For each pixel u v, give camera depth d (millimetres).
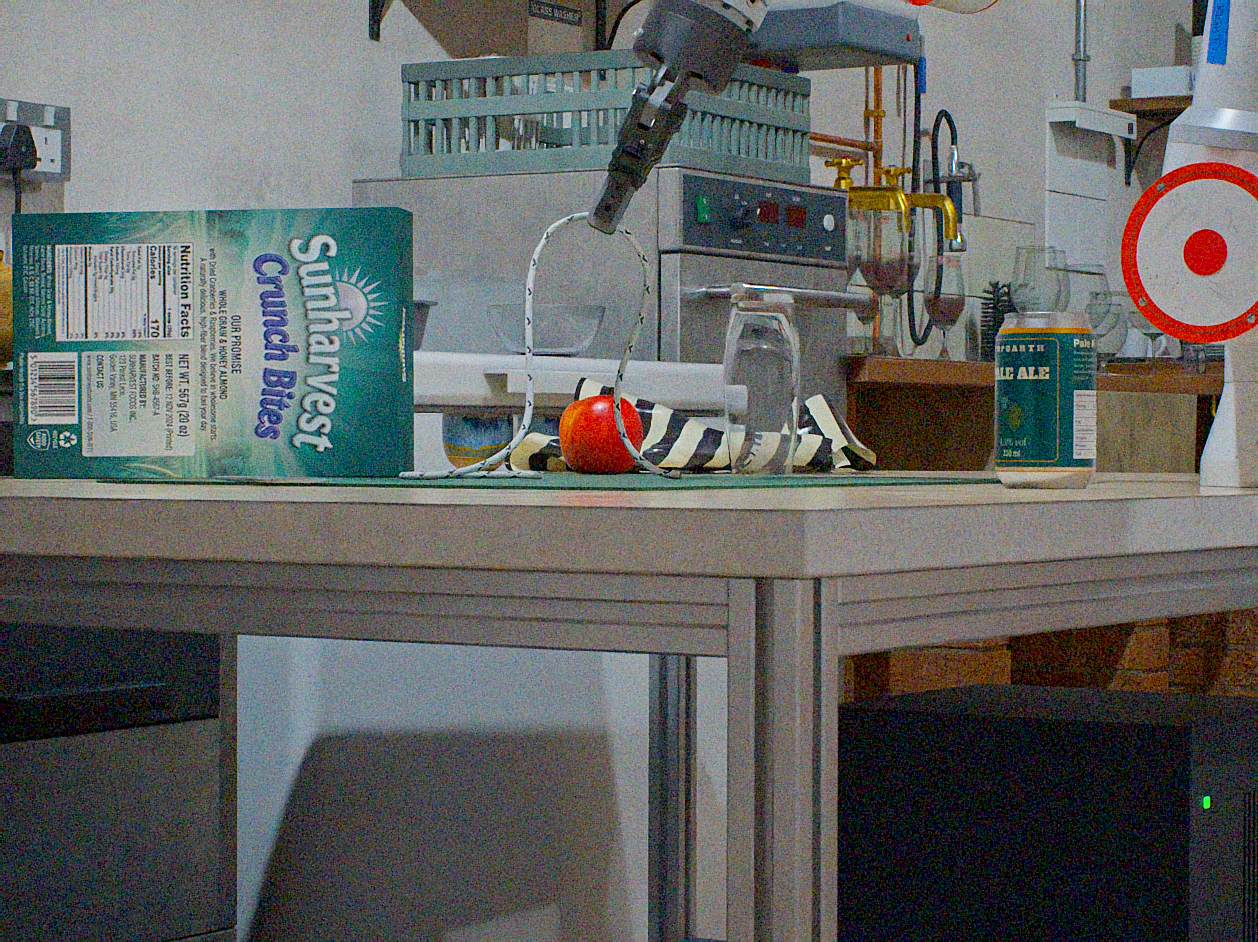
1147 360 6173
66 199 3679
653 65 2278
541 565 1481
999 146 5932
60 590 1674
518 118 4061
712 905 3668
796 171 4185
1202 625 5787
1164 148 6653
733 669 1436
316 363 2322
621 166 2239
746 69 4057
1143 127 6551
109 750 2789
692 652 1448
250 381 2330
